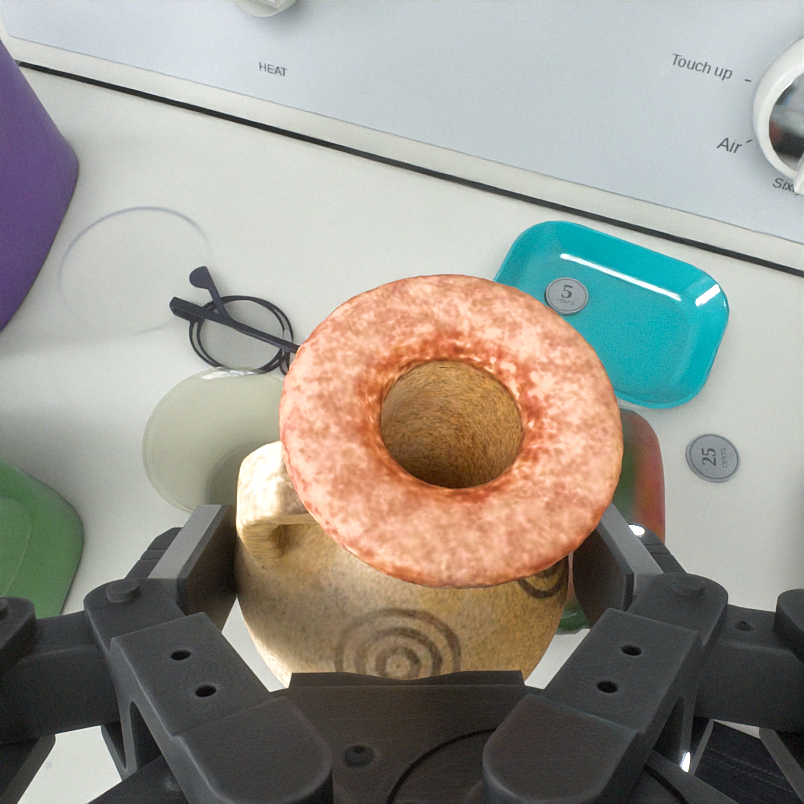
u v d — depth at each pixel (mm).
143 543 340
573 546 96
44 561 308
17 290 385
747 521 341
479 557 93
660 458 295
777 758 116
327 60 399
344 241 406
